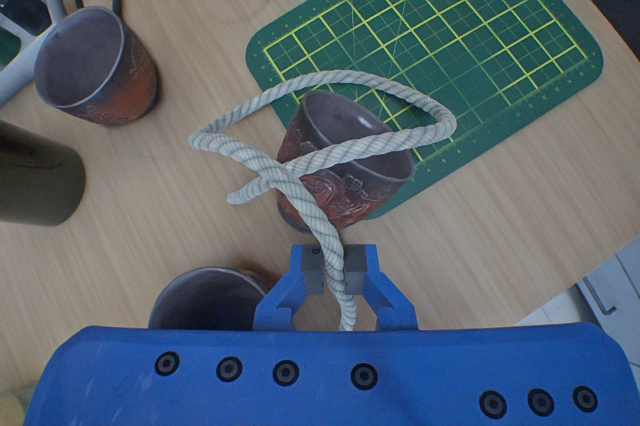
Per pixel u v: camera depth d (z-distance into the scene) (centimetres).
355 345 10.8
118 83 20.5
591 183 22.2
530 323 103.6
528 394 9.4
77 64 23.6
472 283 22.5
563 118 22.9
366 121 21.7
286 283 13.6
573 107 22.9
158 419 9.3
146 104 24.5
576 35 23.2
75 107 19.9
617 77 22.7
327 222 14.0
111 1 28.8
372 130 21.8
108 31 22.8
